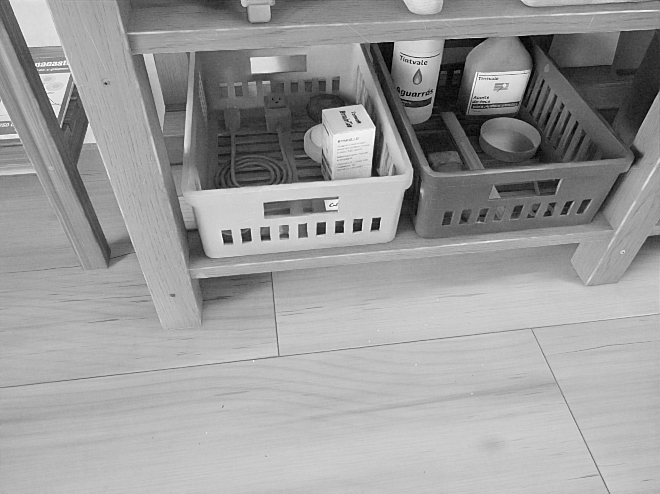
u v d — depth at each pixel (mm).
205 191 673
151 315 860
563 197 776
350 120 798
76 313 860
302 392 774
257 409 755
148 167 613
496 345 835
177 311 809
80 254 888
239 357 811
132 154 597
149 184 630
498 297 899
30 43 993
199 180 780
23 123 704
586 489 690
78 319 852
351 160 819
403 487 687
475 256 961
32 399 758
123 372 790
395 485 689
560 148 904
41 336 829
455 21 545
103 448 713
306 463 705
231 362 806
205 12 541
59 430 729
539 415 758
